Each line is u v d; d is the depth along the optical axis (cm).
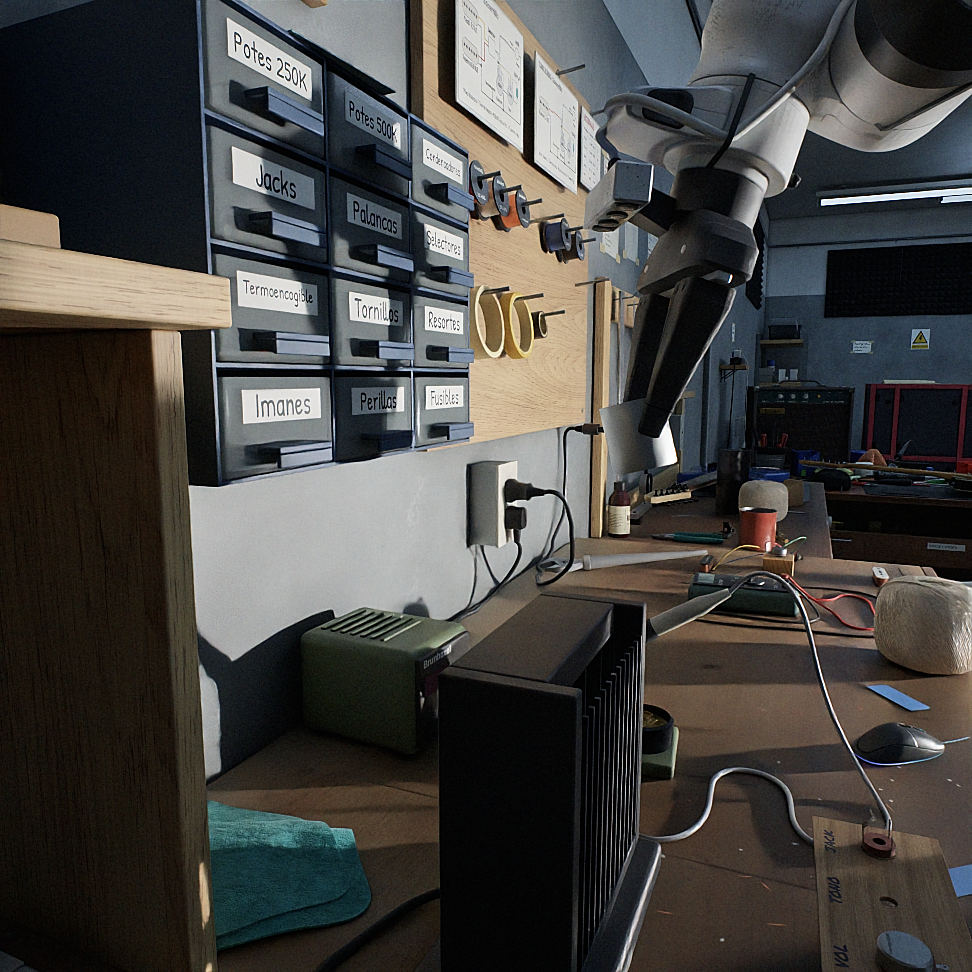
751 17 47.9
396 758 64.9
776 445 364.8
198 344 38.4
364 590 81.6
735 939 43.7
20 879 41.6
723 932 44.3
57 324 29.9
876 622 86.7
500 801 35.7
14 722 39.9
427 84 84.0
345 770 62.9
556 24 128.3
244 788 60.1
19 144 41.8
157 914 37.2
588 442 161.7
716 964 41.8
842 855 44.3
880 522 346.8
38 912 41.3
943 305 645.5
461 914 37.4
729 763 64.0
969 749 66.0
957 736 68.5
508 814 35.6
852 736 68.6
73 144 40.1
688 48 249.4
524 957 36.3
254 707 65.9
